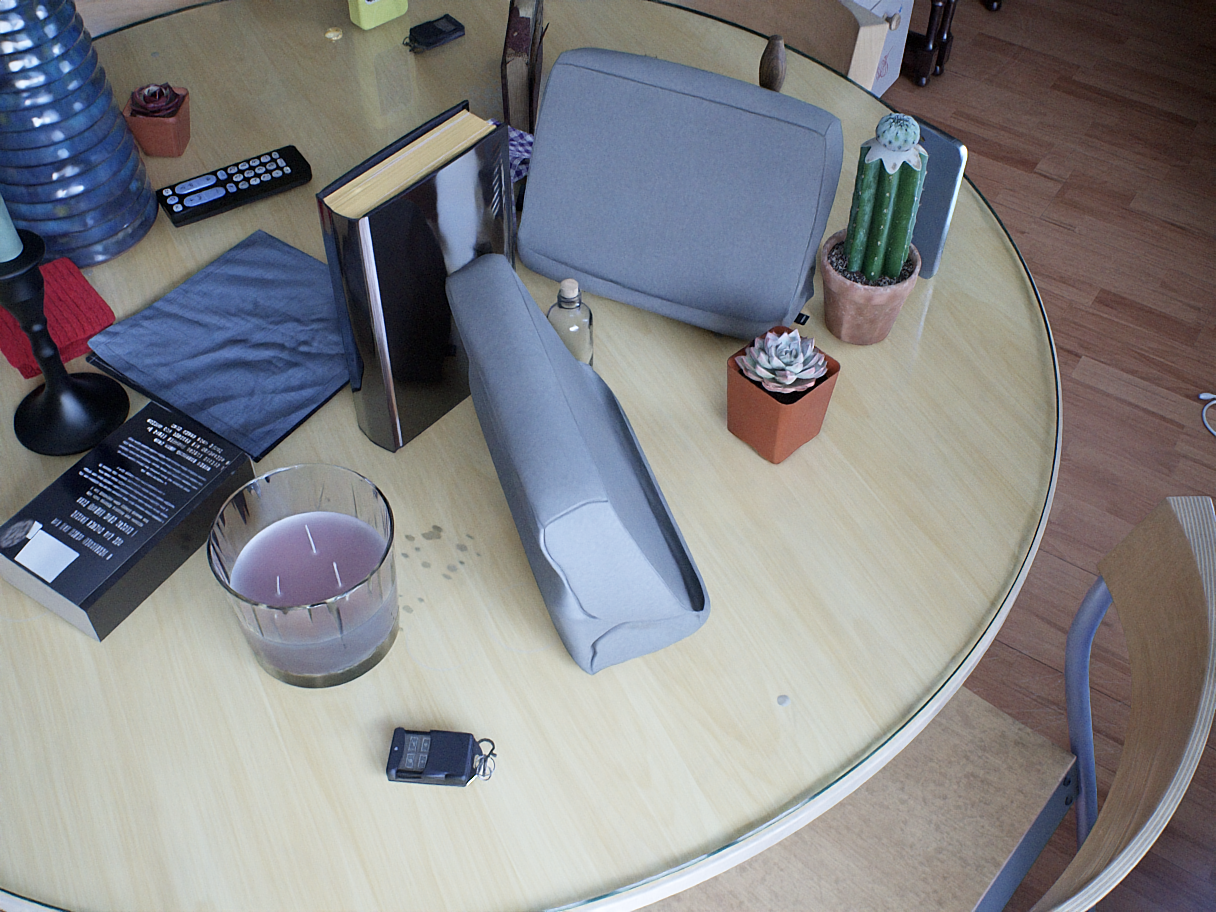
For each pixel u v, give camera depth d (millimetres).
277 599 905
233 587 910
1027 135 2693
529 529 910
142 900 830
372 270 937
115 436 1023
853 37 1472
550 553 822
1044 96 2790
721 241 1140
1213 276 2402
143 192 1244
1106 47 2926
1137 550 1036
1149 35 2964
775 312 1143
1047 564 1955
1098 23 2995
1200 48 2931
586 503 807
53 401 1069
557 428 834
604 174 1160
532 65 1316
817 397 1041
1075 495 2046
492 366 883
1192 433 2137
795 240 1115
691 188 1133
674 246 1158
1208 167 2628
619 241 1177
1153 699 988
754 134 1095
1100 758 1740
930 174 1156
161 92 1313
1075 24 2990
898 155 1034
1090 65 2875
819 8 1551
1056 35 2957
